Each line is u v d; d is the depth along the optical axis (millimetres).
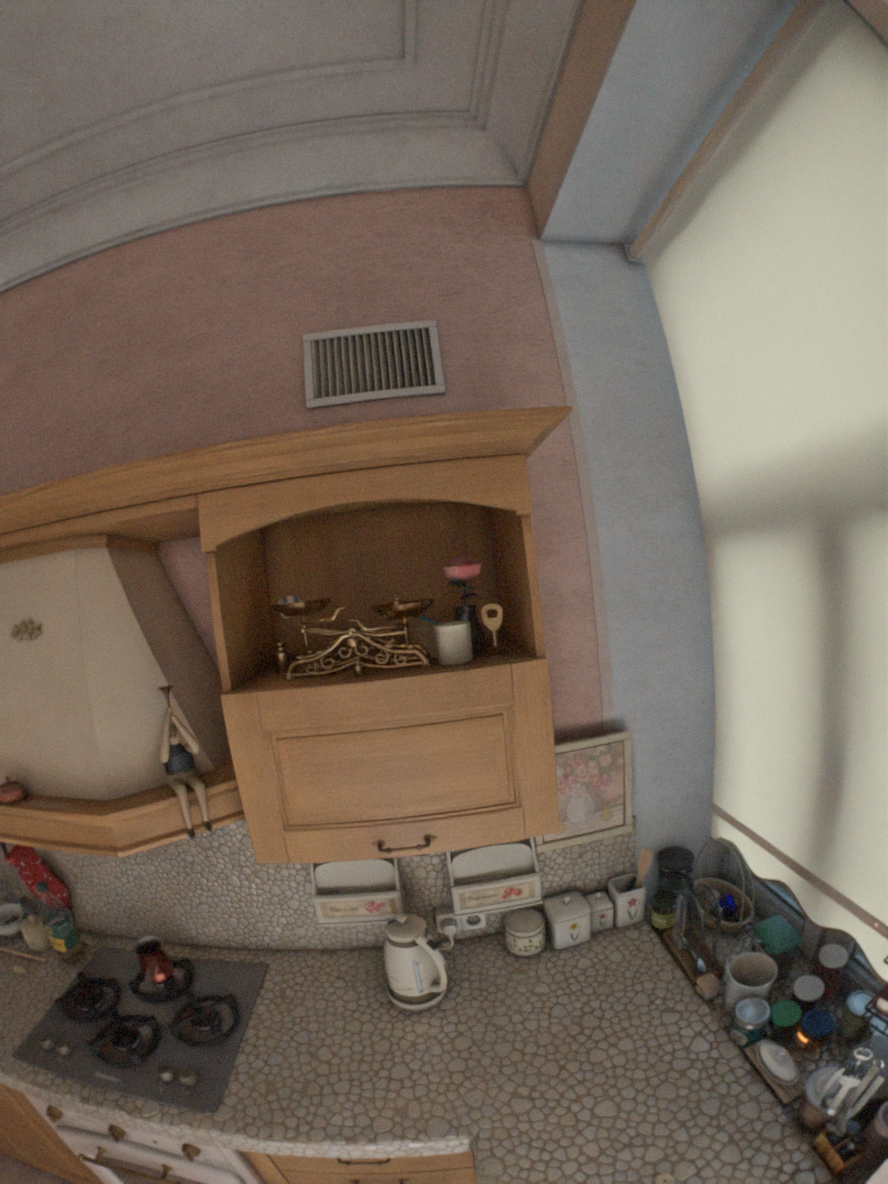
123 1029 692
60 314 1089
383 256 1144
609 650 1171
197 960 1021
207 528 778
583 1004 821
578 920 1036
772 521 878
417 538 1135
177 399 1113
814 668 778
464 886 1044
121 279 1101
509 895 1050
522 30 667
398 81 857
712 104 609
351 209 1139
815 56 352
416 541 1135
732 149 658
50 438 1090
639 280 1184
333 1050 746
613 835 1110
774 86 471
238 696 778
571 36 617
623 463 1175
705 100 602
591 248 1177
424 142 1058
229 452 720
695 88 576
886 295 466
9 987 728
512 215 1165
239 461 748
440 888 1133
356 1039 782
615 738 1110
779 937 746
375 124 994
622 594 1173
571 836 1109
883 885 532
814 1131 321
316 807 786
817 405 688
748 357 849
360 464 786
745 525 974
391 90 887
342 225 1138
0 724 706
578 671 1166
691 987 783
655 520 1179
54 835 636
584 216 1054
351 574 1126
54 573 806
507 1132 512
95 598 818
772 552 890
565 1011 810
